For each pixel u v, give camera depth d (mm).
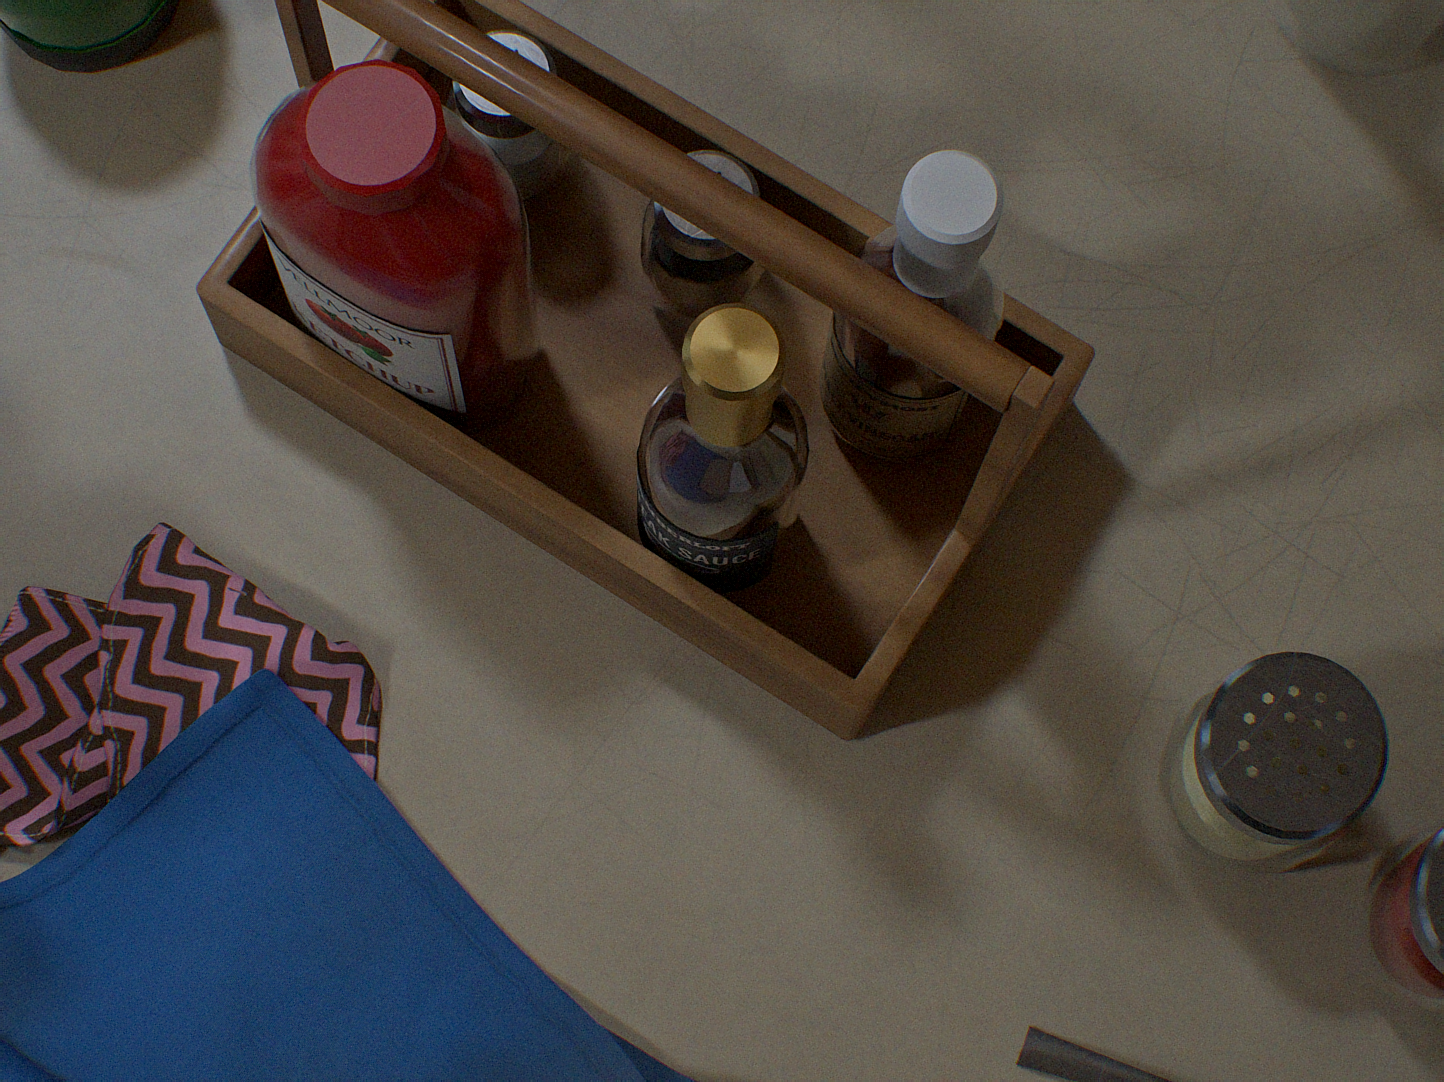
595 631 945
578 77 949
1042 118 991
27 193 981
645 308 964
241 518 953
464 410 915
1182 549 953
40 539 950
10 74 992
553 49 939
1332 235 982
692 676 941
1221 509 957
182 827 922
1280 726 856
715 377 760
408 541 952
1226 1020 915
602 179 975
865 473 950
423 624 945
